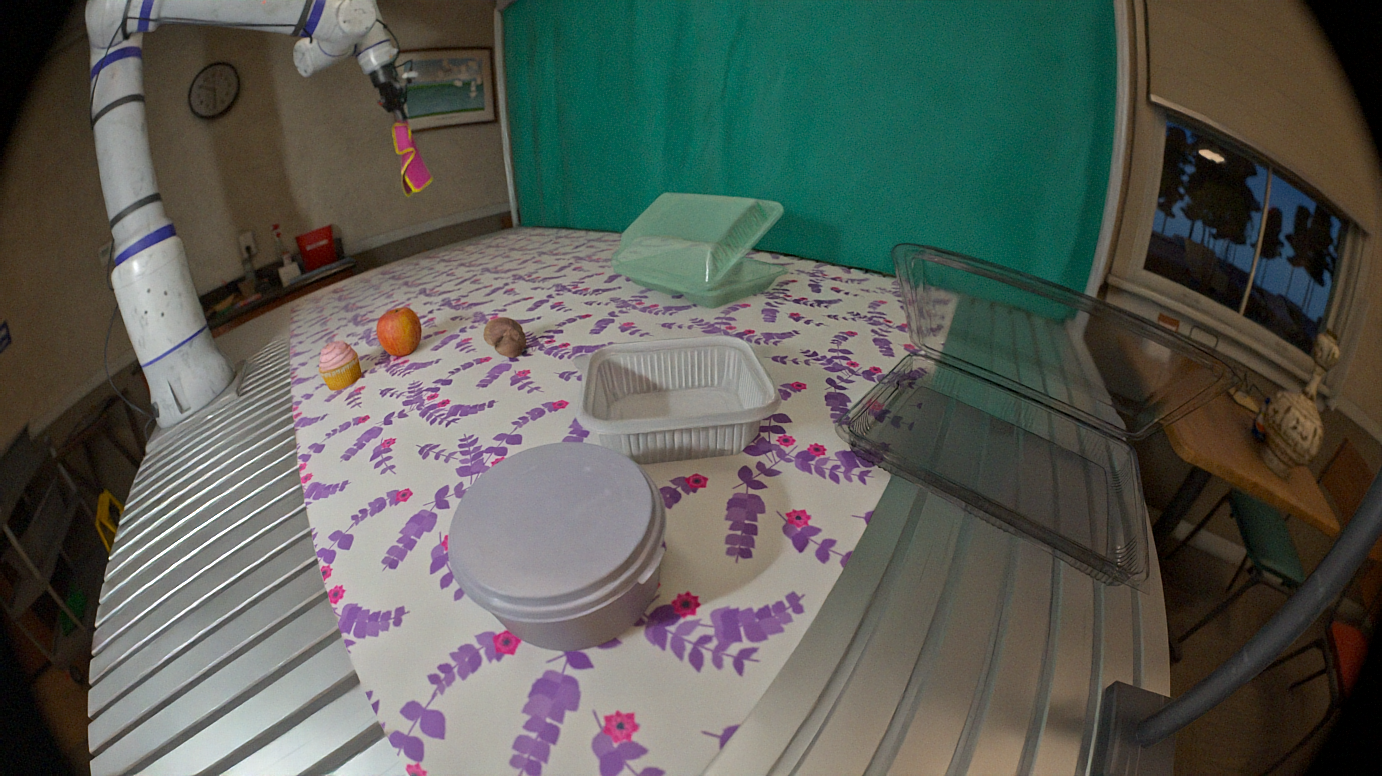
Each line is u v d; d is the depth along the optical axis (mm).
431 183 1959
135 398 818
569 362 467
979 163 569
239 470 286
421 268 1033
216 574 173
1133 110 633
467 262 1019
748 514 269
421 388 425
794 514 266
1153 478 992
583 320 579
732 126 853
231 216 1103
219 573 175
